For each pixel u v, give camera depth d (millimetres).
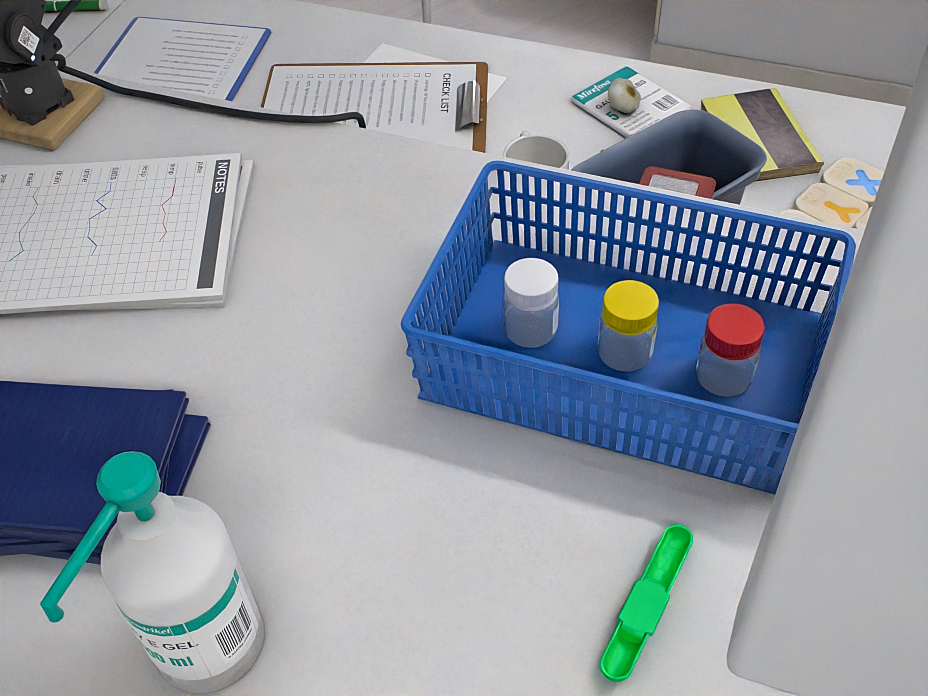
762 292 904
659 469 792
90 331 903
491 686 688
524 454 805
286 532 768
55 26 1009
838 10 2550
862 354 220
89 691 696
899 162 188
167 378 866
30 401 814
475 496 782
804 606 298
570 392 762
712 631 707
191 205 985
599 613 718
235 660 676
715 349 798
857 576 278
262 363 873
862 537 265
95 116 1098
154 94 1105
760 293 903
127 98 1116
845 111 1455
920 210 189
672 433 758
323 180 1019
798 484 260
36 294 917
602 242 950
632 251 905
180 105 1100
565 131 1449
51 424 799
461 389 810
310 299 918
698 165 1275
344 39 1611
